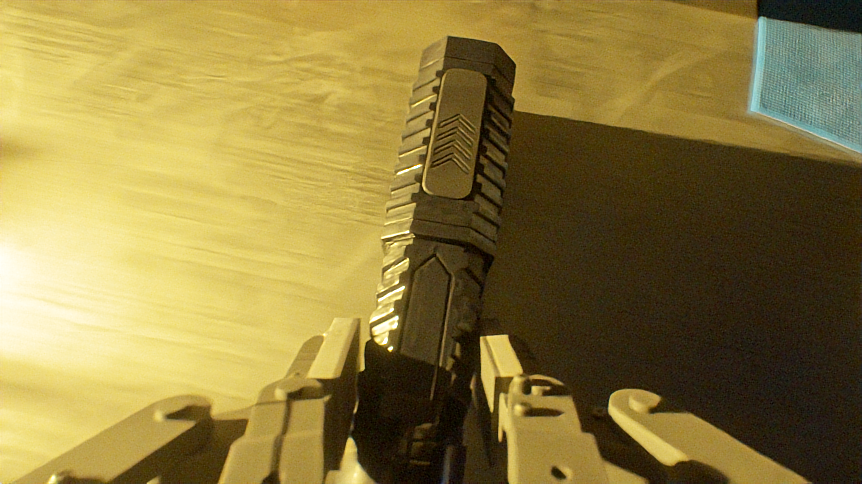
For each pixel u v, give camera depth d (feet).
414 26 0.633
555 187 0.551
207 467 0.251
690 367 0.479
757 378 0.480
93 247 0.487
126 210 0.505
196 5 0.622
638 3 0.677
